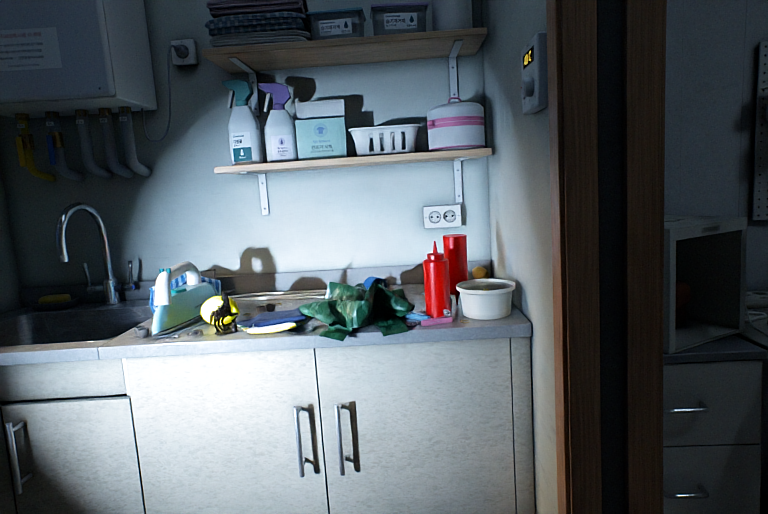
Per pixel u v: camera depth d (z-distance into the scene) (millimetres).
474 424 1154
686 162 1548
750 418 1207
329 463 1177
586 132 808
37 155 1598
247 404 1162
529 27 982
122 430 1179
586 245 832
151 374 1158
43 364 1182
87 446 1187
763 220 1566
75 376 1184
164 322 1183
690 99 1523
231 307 1236
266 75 1546
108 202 1612
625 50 794
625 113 807
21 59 1313
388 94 1544
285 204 1598
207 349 1125
